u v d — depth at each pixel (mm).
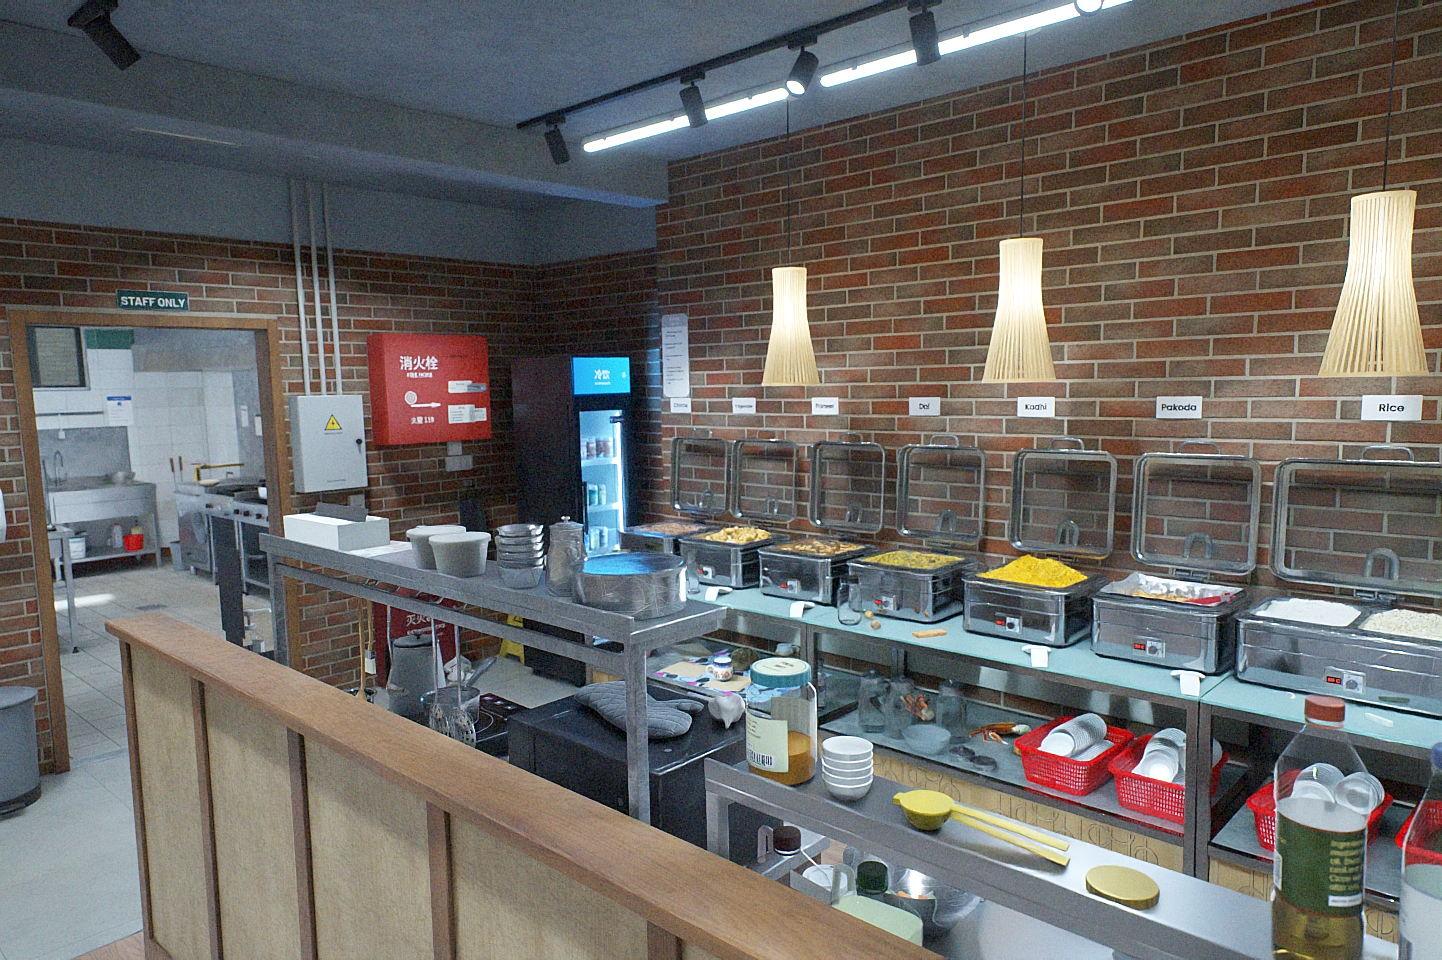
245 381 9786
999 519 3883
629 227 5721
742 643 4926
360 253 5510
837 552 4049
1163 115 3327
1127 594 3303
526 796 1627
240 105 3442
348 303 5479
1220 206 3234
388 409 5475
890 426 4192
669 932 1324
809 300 4425
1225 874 2790
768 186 4524
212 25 3002
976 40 3092
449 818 1729
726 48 3272
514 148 4275
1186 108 3280
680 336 5012
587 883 1392
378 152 3820
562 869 1432
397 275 5681
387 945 1943
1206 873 2801
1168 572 3460
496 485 6273
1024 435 3780
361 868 1993
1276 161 3114
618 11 2928
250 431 9826
